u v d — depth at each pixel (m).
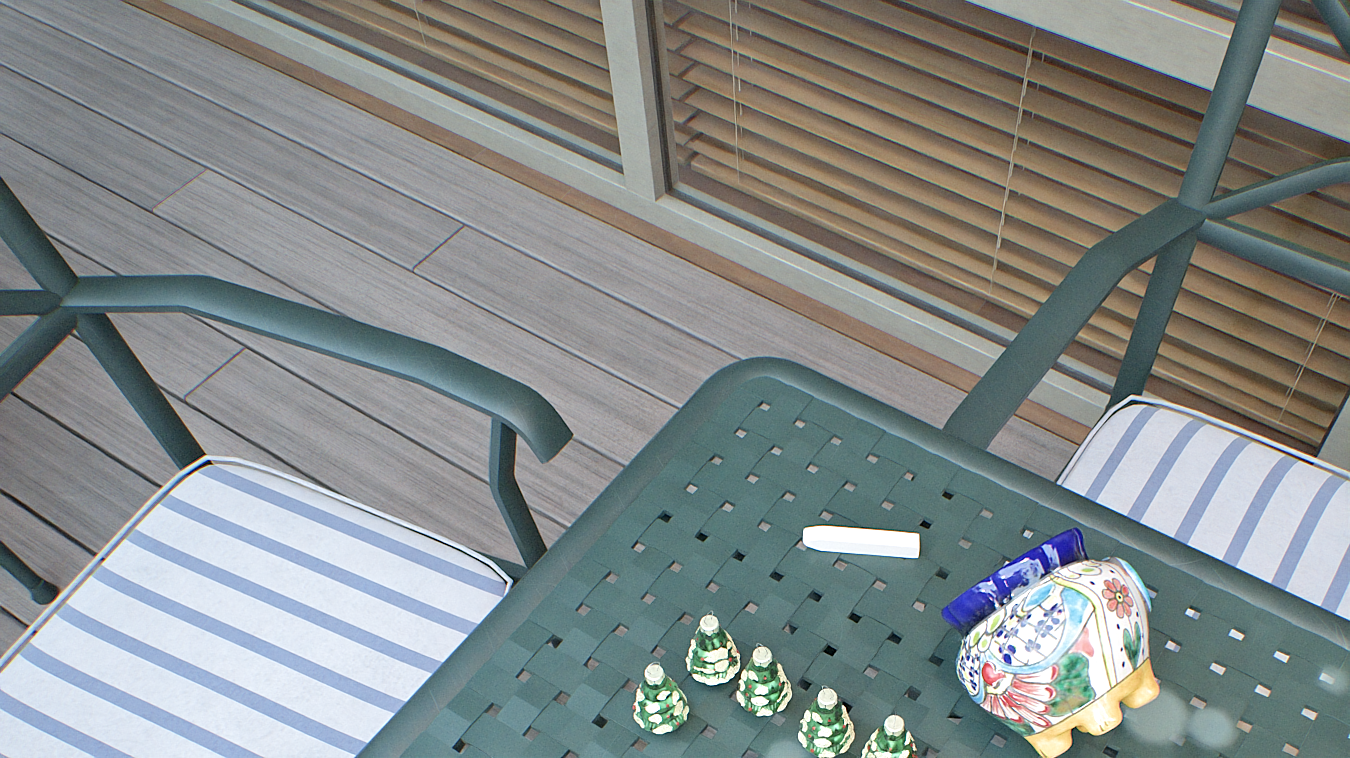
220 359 2.024
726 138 2.121
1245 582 0.886
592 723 0.835
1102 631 0.727
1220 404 1.956
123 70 2.427
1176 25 1.396
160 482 1.898
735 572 0.896
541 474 1.896
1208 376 1.934
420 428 1.945
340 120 2.335
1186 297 1.857
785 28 1.913
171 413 1.289
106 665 1.161
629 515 0.922
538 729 0.833
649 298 2.086
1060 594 0.729
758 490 0.934
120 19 2.516
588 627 0.873
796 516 0.920
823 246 2.072
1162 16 1.398
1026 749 0.822
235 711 1.136
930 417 1.947
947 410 1.954
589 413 1.958
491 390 1.086
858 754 0.821
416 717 0.837
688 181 2.236
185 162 2.280
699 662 0.822
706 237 2.122
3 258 2.155
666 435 0.961
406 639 1.175
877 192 2.047
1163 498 1.250
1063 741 0.778
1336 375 1.775
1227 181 1.656
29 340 1.131
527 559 1.229
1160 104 2.338
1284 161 1.611
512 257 2.140
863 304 2.022
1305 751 0.820
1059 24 1.476
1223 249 1.210
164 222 2.195
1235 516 1.237
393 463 1.910
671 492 0.934
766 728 0.832
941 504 0.927
